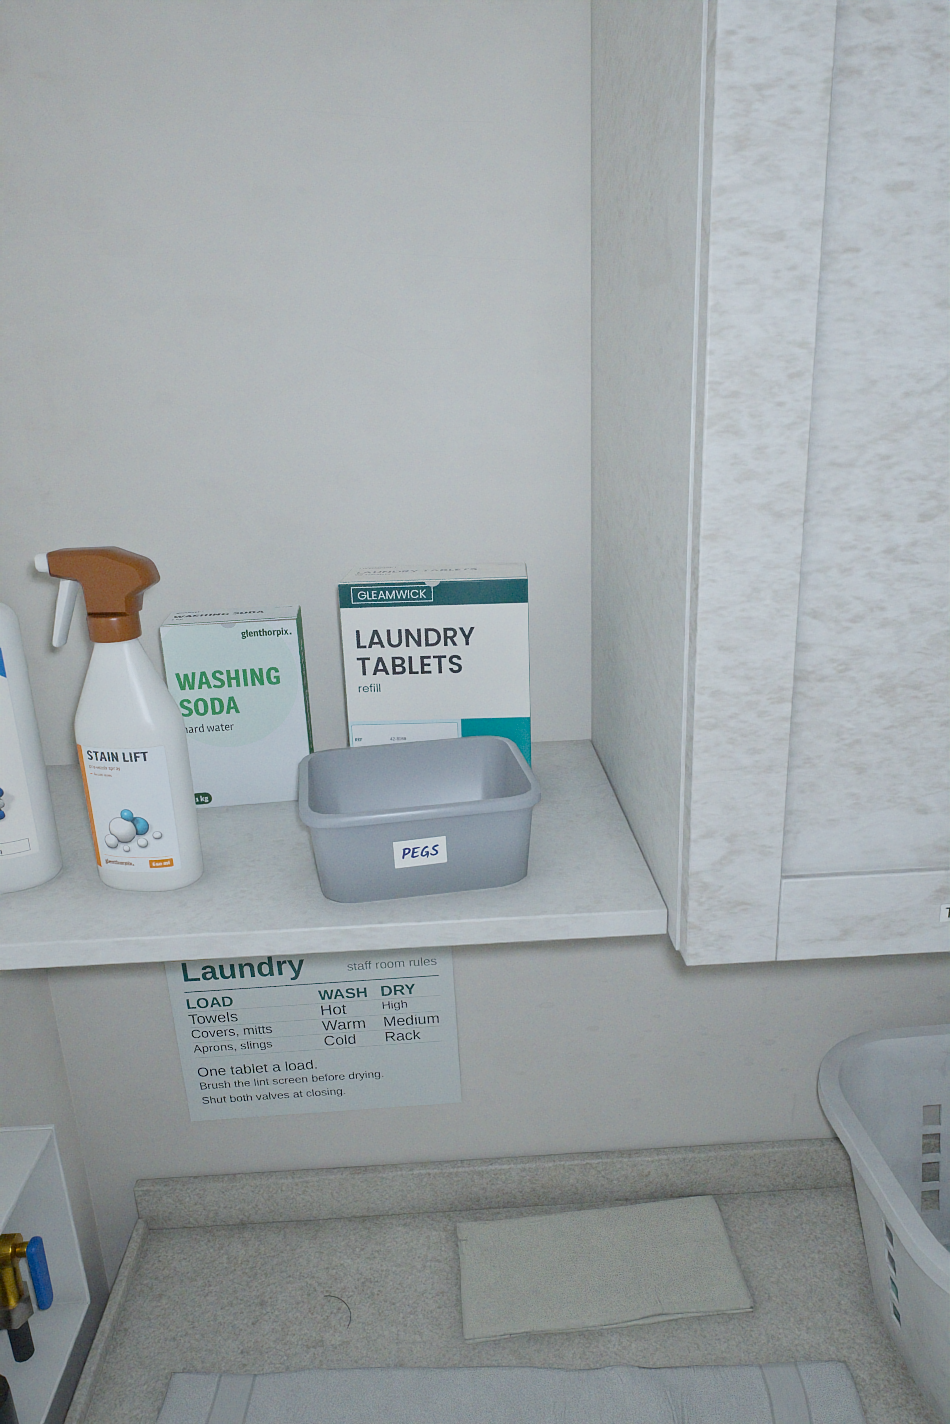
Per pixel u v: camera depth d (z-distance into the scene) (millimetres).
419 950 1031
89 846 771
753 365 505
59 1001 1034
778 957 613
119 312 834
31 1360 847
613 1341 959
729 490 523
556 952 1041
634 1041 1079
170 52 778
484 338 852
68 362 844
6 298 827
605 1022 1070
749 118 470
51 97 784
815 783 585
